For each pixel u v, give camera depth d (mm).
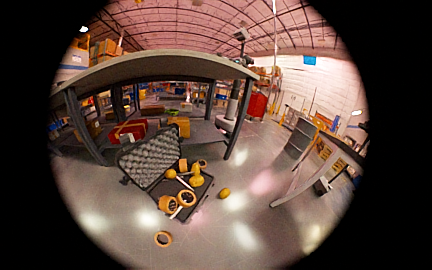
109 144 396
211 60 293
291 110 2918
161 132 377
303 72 2795
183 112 1425
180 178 464
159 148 388
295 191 197
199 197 373
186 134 743
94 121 325
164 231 158
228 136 1174
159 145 385
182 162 491
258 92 1878
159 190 349
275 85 6033
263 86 8562
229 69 393
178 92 4216
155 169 385
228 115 1182
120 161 183
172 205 279
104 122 651
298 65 2949
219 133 940
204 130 953
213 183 467
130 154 233
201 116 1355
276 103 6942
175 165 544
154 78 702
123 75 325
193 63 362
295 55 2629
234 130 673
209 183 473
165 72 595
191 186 434
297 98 4493
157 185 375
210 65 378
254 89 8206
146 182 311
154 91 5466
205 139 798
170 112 1290
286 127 2552
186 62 343
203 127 1015
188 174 514
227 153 782
